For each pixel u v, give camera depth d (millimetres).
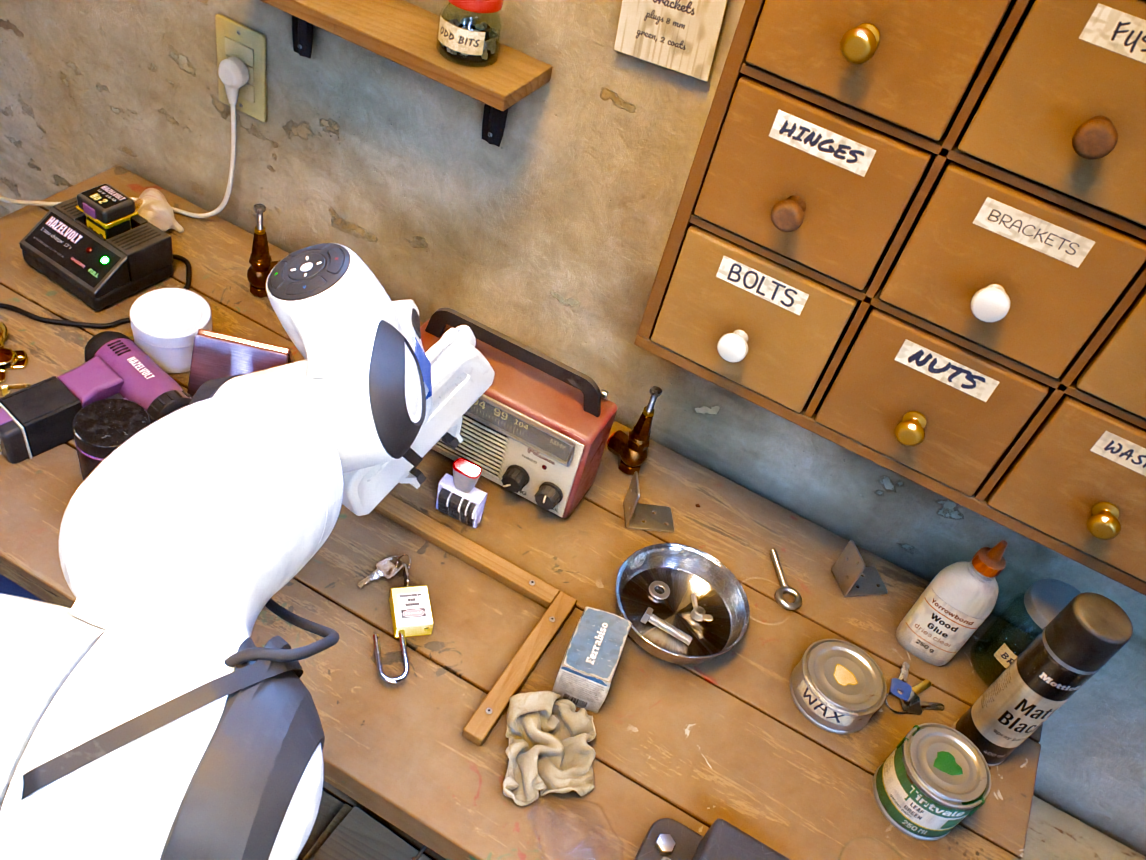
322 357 761
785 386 960
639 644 1057
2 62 1511
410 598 1033
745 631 1065
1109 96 701
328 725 940
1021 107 730
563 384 1139
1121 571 907
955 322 845
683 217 911
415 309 951
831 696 1029
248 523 459
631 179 1122
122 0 1328
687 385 1249
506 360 1148
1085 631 906
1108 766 1278
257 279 1325
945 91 747
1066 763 1308
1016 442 885
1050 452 871
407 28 1066
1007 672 1003
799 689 1053
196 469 454
